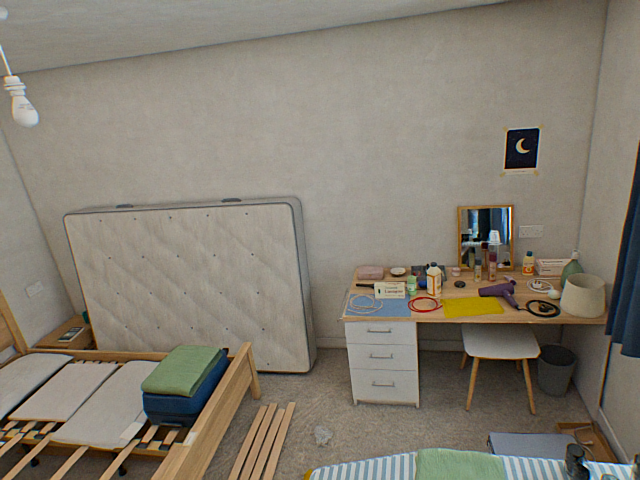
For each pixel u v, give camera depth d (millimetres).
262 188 3014
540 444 2069
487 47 2396
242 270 3001
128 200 3272
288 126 2798
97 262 3236
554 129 2499
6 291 3230
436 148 2673
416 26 2422
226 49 2676
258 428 2739
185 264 3085
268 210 2827
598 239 2425
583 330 2604
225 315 3131
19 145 3261
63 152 3211
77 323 3655
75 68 2921
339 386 3018
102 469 2577
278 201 2824
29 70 2909
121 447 2350
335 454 2486
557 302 2400
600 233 2396
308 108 2726
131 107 2958
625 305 1825
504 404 2692
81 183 3292
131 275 3215
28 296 3406
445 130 2619
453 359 3148
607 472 1295
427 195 2805
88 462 2639
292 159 2884
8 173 3276
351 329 2573
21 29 1391
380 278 2889
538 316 2294
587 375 2564
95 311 3375
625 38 2043
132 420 2527
